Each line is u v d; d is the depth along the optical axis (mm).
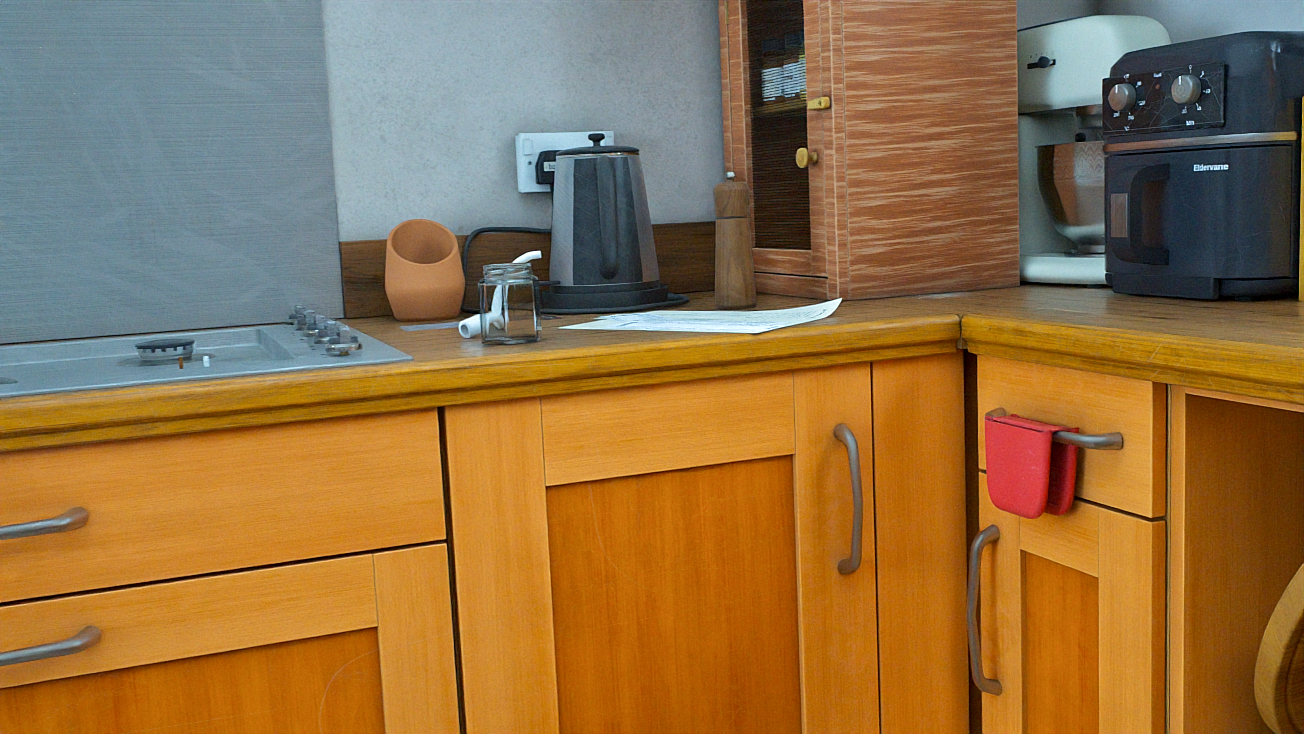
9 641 1168
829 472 1473
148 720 1228
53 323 1706
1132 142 1590
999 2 1786
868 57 1718
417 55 1852
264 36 1768
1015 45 1804
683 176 2026
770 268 1918
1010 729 1511
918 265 1781
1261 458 1283
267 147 1784
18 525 1131
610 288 1765
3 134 1661
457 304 1756
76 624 1188
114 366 1530
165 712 1233
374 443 1274
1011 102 1811
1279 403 1134
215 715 1251
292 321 1662
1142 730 1304
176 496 1209
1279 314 1343
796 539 1472
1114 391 1296
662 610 1420
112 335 1738
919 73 1750
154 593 1211
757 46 2018
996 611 1515
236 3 1750
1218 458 1262
